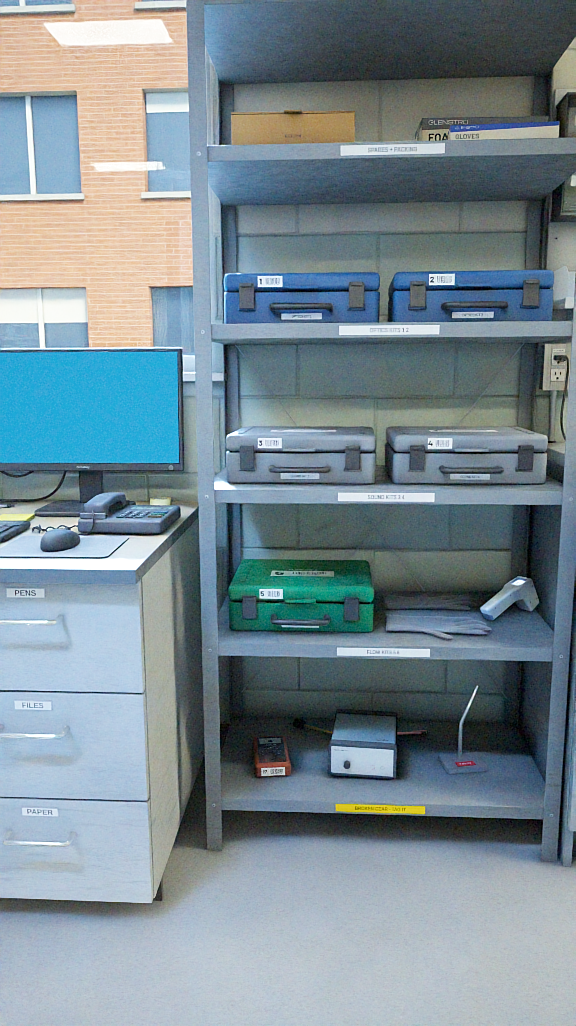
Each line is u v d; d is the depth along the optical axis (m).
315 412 2.105
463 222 1.996
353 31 1.653
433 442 1.730
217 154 1.576
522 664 2.184
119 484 2.174
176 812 1.823
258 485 1.750
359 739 1.926
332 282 1.684
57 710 1.526
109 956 1.519
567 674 1.721
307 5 1.533
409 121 1.961
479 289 1.674
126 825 1.561
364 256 2.026
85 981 1.458
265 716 2.271
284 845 1.870
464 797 1.827
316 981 1.455
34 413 1.984
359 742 1.901
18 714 1.532
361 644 1.747
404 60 1.810
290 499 1.693
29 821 1.573
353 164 1.607
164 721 1.688
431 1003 1.403
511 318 1.672
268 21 1.603
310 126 1.628
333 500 1.688
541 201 1.963
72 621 1.491
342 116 1.623
